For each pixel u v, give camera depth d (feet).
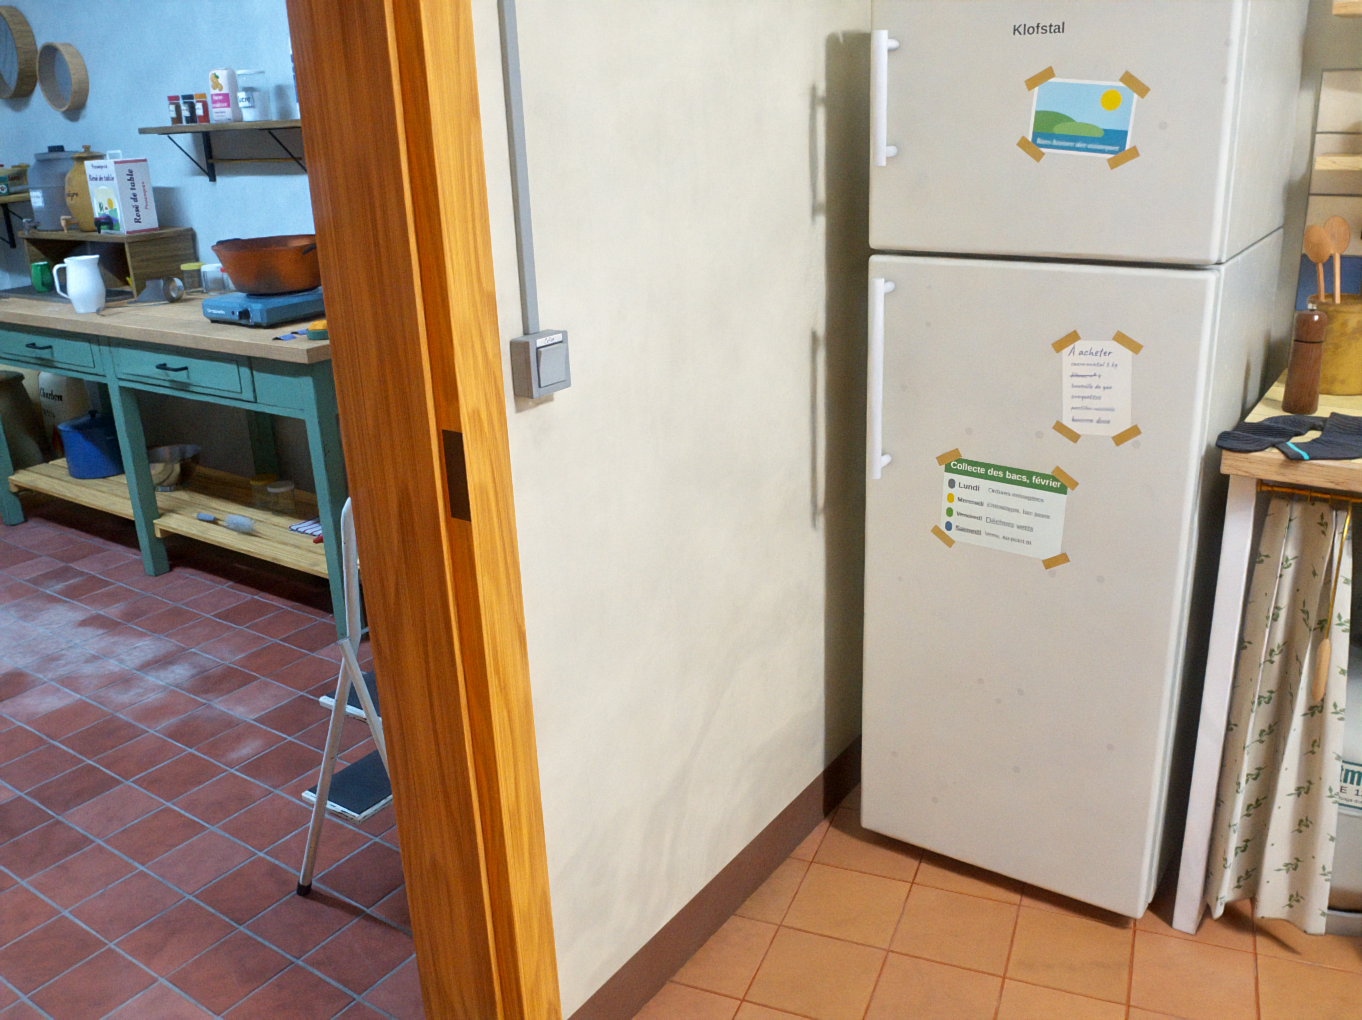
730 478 6.185
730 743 6.645
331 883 7.426
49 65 14.048
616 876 5.880
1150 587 5.988
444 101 4.097
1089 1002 6.195
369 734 9.209
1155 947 6.571
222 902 7.274
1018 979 6.388
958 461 6.402
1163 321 5.571
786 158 6.145
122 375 11.731
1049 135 5.619
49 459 16.084
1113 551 6.047
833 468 7.175
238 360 10.491
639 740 5.857
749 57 5.708
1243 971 6.352
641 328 5.331
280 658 10.561
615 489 5.360
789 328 6.454
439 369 4.411
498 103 4.368
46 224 13.692
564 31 4.599
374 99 4.197
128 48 13.146
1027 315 5.947
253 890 7.381
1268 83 5.811
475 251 4.339
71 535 13.962
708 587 6.175
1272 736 6.207
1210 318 5.466
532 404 4.797
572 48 4.653
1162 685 6.102
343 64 4.236
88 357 12.004
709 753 6.464
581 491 5.156
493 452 4.593
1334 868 6.367
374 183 4.322
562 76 4.632
